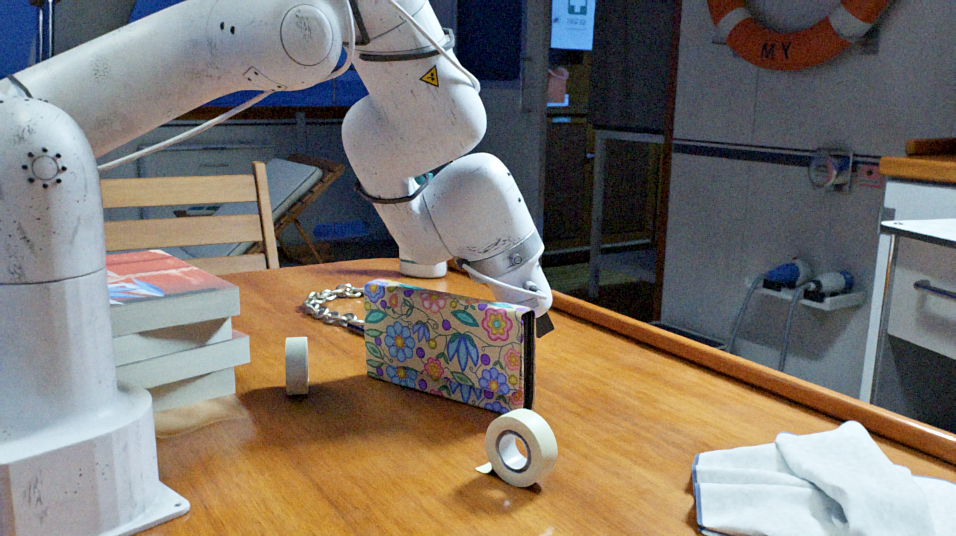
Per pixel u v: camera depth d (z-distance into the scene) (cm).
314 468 64.6
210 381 77.9
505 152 382.2
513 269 76.1
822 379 254.8
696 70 284.7
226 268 170.9
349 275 128.7
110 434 52.9
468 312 75.0
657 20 341.0
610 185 483.1
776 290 246.5
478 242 75.3
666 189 302.2
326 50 60.2
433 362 78.6
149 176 454.9
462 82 69.3
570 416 75.5
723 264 283.7
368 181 71.5
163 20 65.5
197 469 64.1
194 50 64.7
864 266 238.6
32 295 50.4
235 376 84.3
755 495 56.8
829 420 75.5
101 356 54.4
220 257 171.2
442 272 127.5
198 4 65.0
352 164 72.0
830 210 246.1
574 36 483.3
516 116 371.6
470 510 58.6
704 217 288.7
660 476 64.2
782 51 241.9
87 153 51.9
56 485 50.8
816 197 249.7
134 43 64.3
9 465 48.5
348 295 114.8
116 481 53.7
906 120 223.5
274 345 94.3
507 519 57.5
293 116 512.0
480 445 69.2
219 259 170.8
